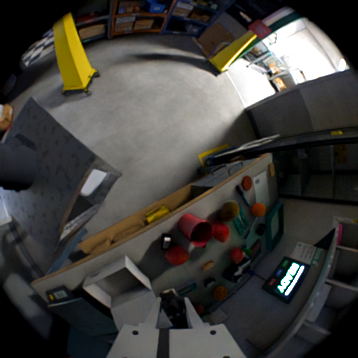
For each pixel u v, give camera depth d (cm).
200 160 147.1
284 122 133.7
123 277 33.2
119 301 28.1
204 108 147.3
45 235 20.6
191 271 44.7
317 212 69.3
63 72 43.3
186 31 114.6
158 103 122.4
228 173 64.0
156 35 105.4
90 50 69.1
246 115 183.9
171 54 121.5
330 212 57.0
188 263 43.9
